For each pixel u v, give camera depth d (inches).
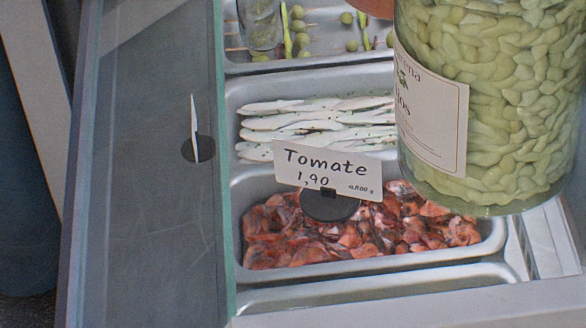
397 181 54.59
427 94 31.90
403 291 49.25
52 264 92.76
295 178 34.84
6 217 87.67
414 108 32.81
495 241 50.58
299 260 51.02
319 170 34.25
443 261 50.03
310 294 48.73
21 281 92.31
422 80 31.72
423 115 32.60
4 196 87.00
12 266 90.94
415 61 31.55
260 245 51.86
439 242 52.20
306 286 48.99
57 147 86.26
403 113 33.68
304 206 34.92
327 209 34.71
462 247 50.38
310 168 34.31
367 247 51.79
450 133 32.31
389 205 53.94
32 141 87.26
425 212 53.02
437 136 32.69
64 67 78.44
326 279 51.08
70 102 80.42
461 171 33.15
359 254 51.49
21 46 79.29
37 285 93.17
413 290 49.30
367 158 33.37
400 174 55.00
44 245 90.97
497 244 50.46
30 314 92.36
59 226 91.78
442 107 31.80
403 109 33.57
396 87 33.75
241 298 48.57
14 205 87.65
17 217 87.93
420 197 54.01
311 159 34.02
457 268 49.54
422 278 49.18
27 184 87.87
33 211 88.53
